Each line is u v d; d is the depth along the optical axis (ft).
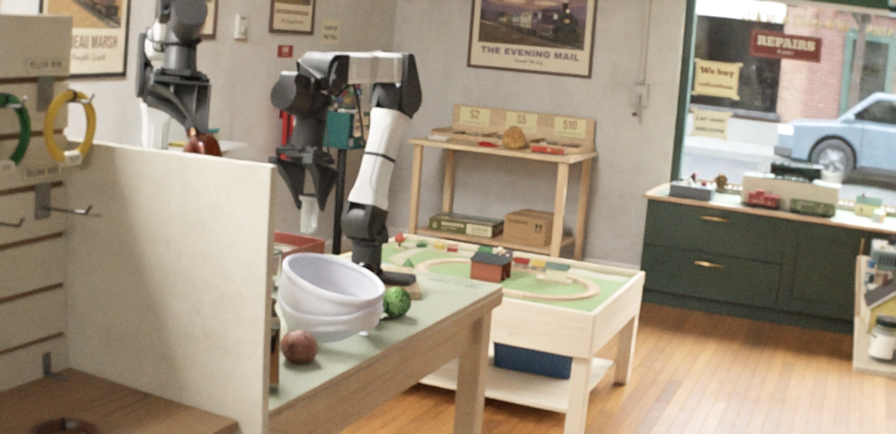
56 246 4.484
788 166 17.301
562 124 20.048
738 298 17.314
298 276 5.620
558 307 11.197
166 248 4.290
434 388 12.855
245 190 4.078
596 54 19.734
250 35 16.500
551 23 19.998
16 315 4.276
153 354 4.406
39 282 4.401
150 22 14.049
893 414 12.692
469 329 6.703
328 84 5.786
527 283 12.540
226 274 4.172
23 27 4.071
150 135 6.062
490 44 20.578
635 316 13.316
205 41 15.372
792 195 17.124
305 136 5.761
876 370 6.034
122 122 13.831
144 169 4.287
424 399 12.421
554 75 20.141
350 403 5.198
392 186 21.921
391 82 6.582
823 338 16.451
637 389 13.350
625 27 19.424
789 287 16.917
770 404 12.979
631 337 13.363
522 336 11.375
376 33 20.677
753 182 17.383
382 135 6.496
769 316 17.314
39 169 4.307
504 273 12.563
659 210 17.702
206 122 5.106
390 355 5.349
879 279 8.841
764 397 13.258
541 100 20.320
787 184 17.137
